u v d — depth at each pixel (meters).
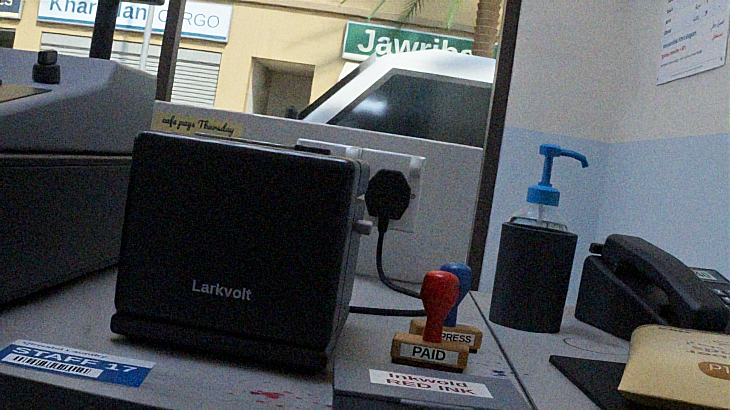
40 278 0.591
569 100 2.212
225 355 0.536
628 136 2.034
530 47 2.210
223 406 0.431
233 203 0.510
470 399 0.463
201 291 0.514
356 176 0.519
